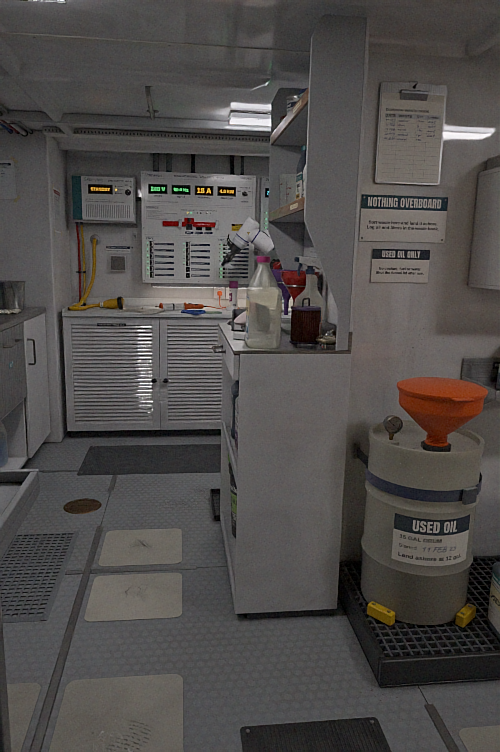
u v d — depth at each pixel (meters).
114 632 1.944
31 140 3.478
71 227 4.169
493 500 2.287
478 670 1.744
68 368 3.836
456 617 1.871
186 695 1.673
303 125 2.058
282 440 1.902
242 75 2.329
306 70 2.259
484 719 1.609
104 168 4.116
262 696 1.675
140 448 3.782
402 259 2.047
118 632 1.944
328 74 1.693
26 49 2.093
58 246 3.797
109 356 3.861
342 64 1.692
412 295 2.082
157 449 3.769
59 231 3.826
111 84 2.346
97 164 4.106
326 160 1.741
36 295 3.659
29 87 2.424
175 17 1.782
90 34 1.936
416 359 2.133
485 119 1.988
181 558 2.424
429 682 1.735
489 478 2.265
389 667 1.705
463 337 2.137
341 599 2.119
